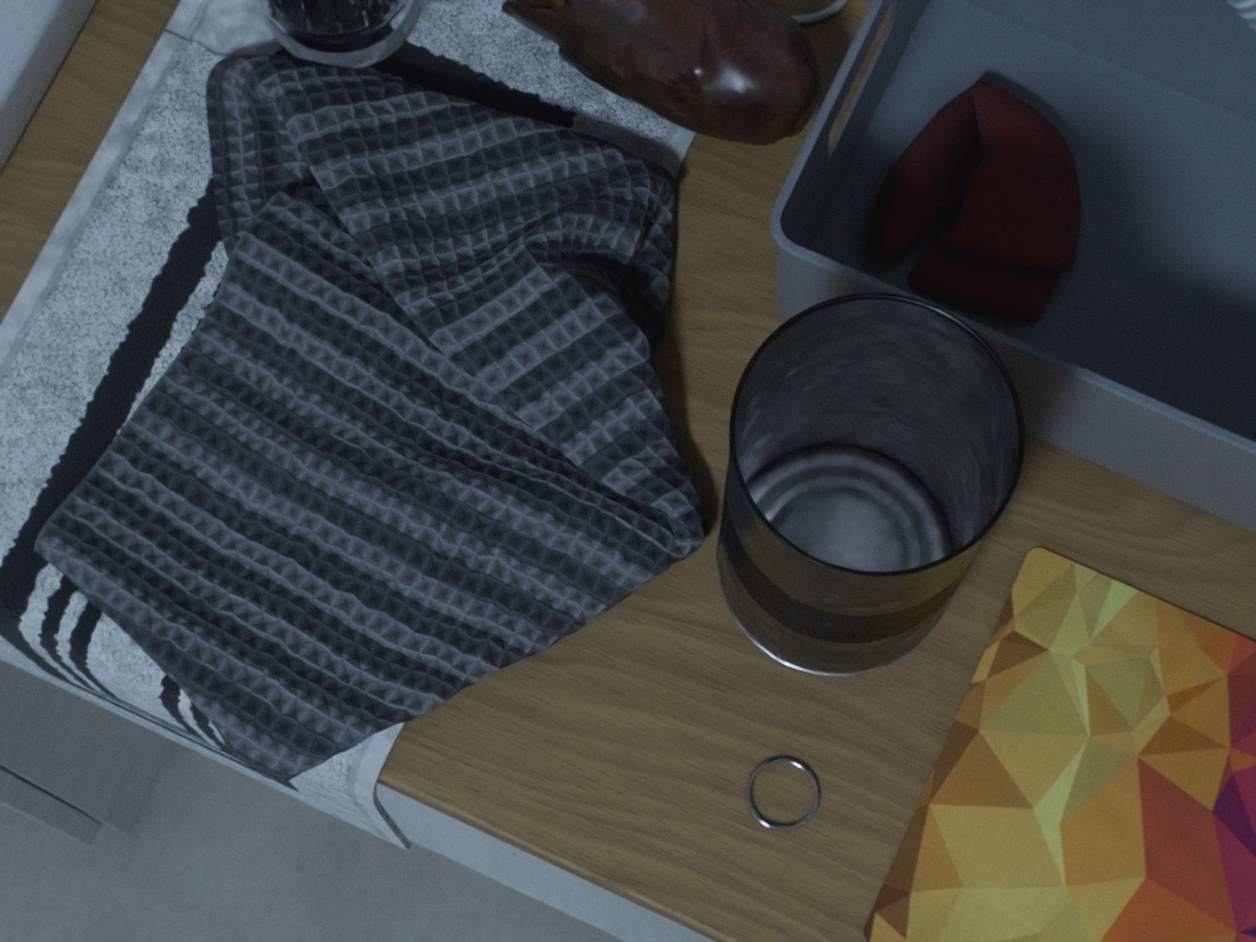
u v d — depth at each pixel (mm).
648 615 1058
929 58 1118
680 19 1063
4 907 1822
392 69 1119
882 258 1082
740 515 906
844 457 1071
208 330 1086
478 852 1763
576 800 1038
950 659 1052
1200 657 1049
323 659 1038
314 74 1087
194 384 1079
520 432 1063
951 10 1124
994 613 1057
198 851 1831
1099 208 1099
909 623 967
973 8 1124
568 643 1055
